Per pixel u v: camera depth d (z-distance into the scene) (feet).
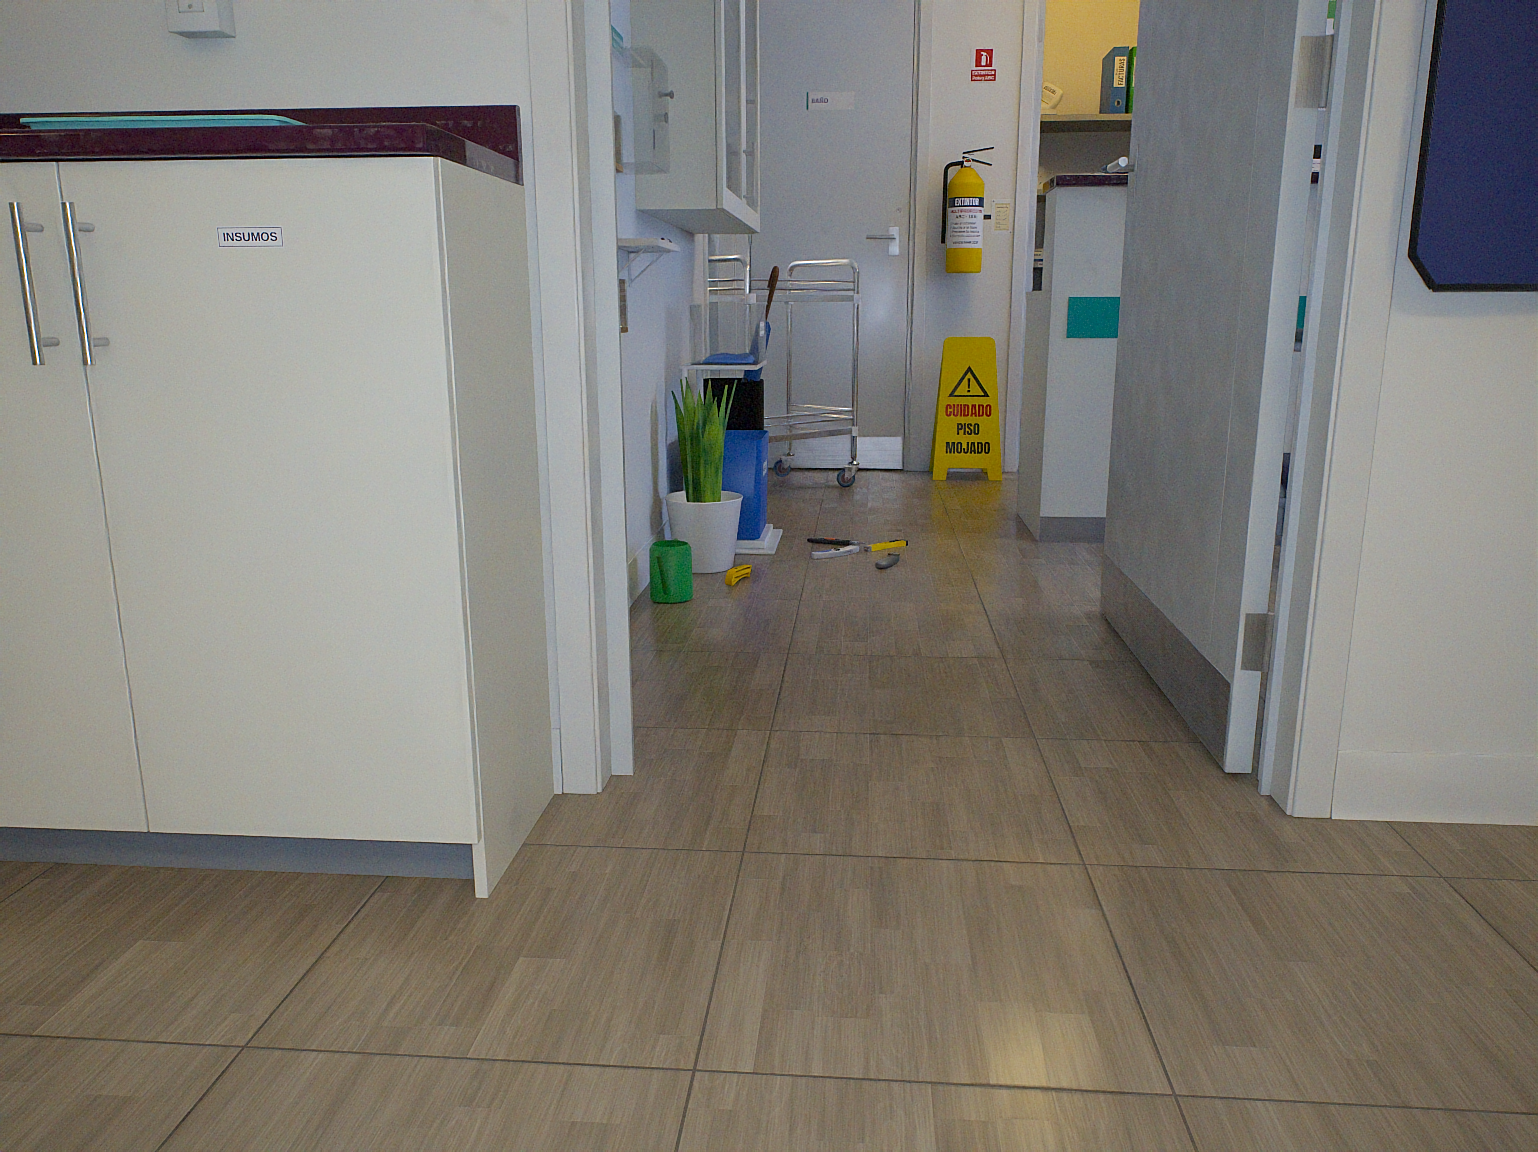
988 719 6.612
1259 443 5.400
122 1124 3.348
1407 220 4.746
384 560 4.269
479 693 4.480
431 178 3.938
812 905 4.563
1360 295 4.790
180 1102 3.440
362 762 4.467
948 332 16.138
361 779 4.484
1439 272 4.624
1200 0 6.437
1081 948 4.253
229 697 4.451
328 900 4.610
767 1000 3.939
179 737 4.508
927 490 14.833
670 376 11.066
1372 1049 3.672
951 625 8.560
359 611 4.324
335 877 4.796
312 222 4.006
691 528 10.104
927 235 15.864
